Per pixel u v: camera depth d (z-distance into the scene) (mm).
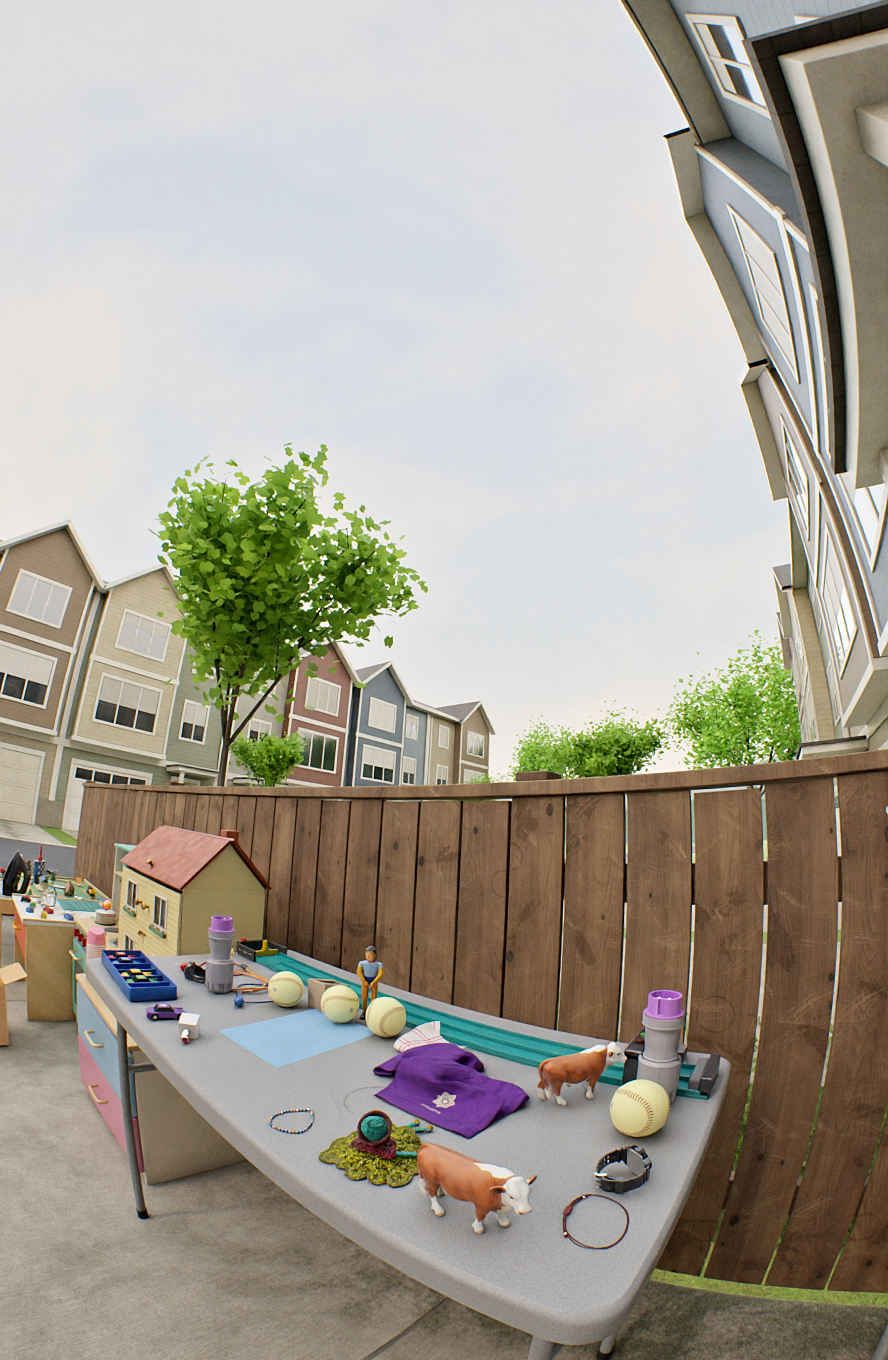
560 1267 225
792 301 3174
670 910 889
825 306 971
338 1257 688
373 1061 648
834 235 704
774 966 729
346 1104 508
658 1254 226
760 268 3582
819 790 770
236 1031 686
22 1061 1149
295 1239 730
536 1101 534
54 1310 267
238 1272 567
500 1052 686
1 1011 1232
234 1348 342
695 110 2446
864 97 290
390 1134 434
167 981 803
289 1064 601
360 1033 756
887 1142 445
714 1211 585
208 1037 641
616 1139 423
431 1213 306
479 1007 1080
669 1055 501
